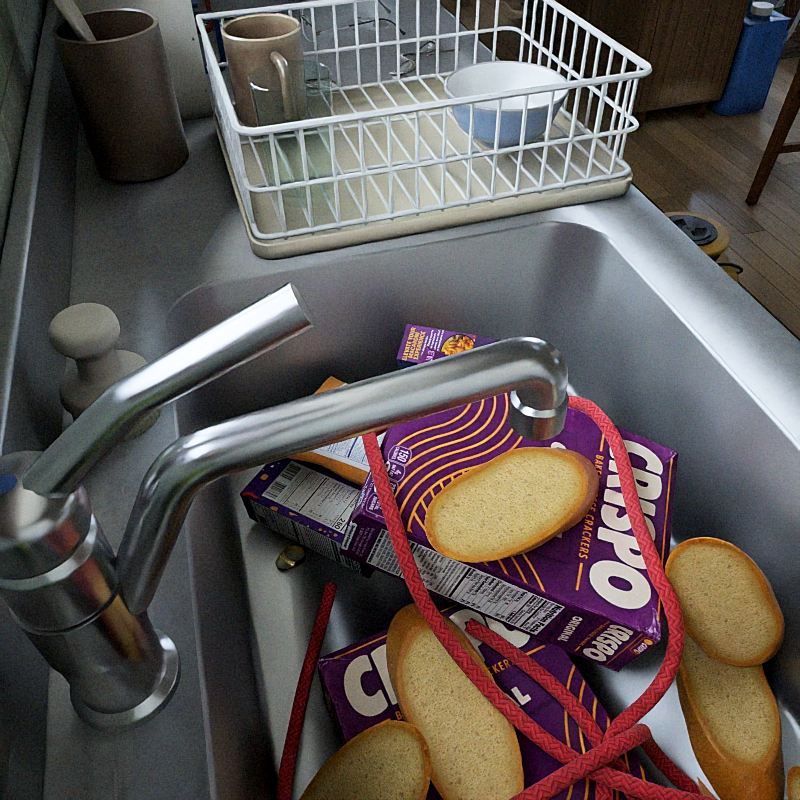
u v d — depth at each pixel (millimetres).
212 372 243
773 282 1943
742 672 533
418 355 632
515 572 461
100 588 294
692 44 2427
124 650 321
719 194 2274
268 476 637
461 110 679
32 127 645
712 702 518
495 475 474
